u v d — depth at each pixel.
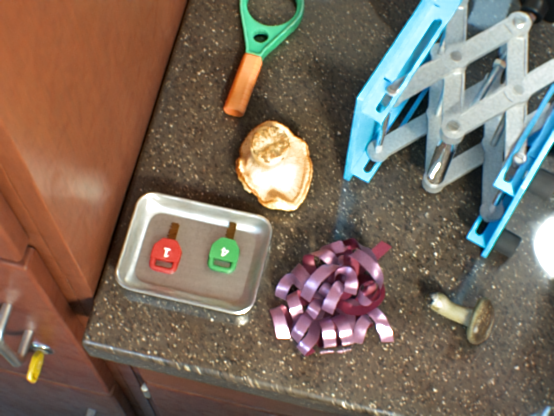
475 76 0.956
